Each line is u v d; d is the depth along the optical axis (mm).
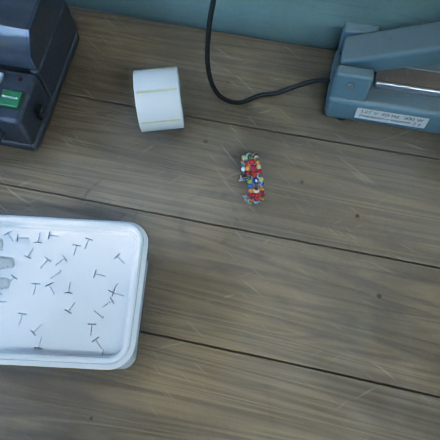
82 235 614
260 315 657
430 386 625
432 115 701
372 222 700
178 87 689
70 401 623
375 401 619
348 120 756
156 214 708
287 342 644
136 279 579
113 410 619
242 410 617
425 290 666
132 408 619
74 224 605
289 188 719
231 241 692
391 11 728
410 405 618
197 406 619
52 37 719
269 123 756
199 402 621
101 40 812
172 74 695
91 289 591
